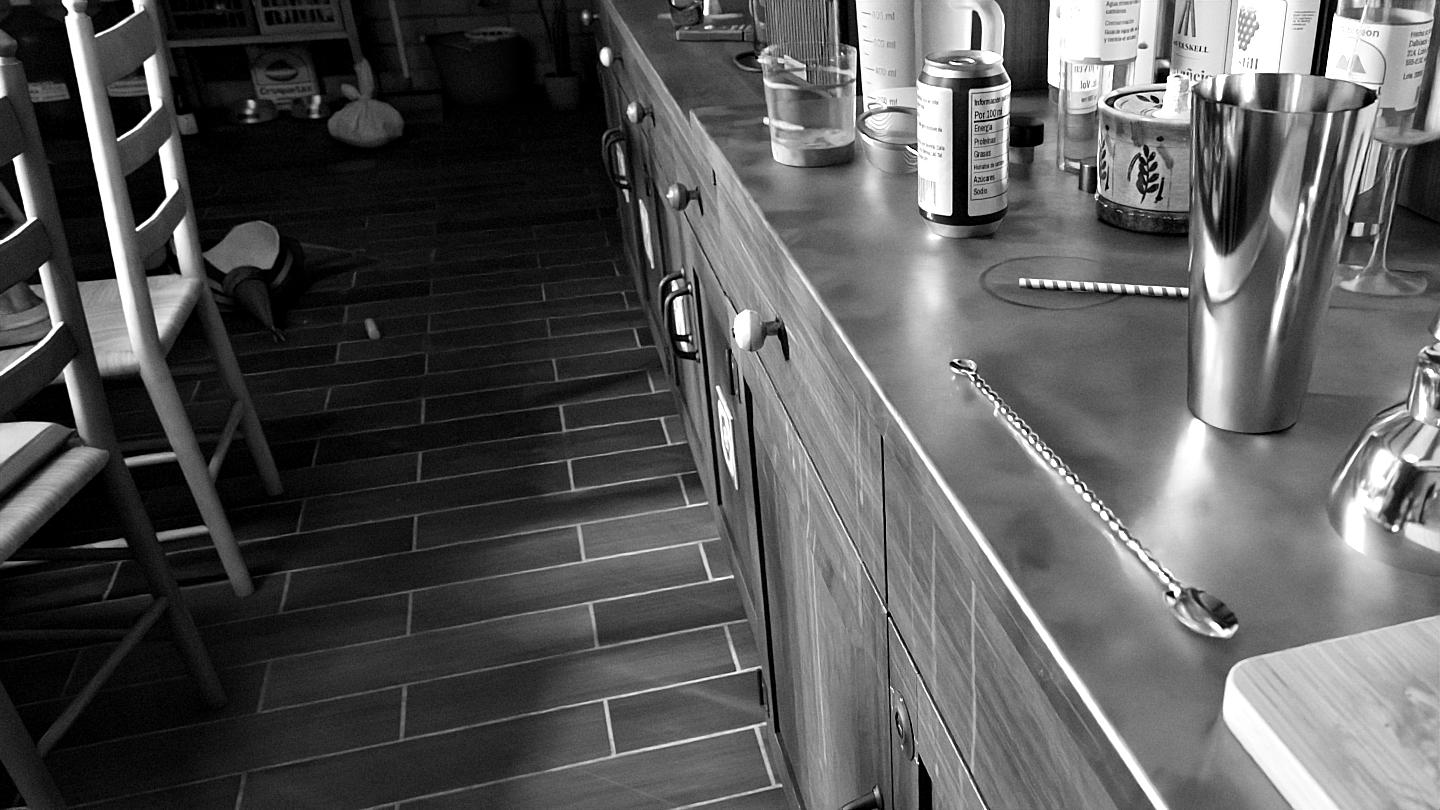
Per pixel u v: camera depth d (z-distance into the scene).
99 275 3.488
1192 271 0.621
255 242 3.337
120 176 1.779
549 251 3.666
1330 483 0.568
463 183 4.277
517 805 1.693
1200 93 0.607
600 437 2.635
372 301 3.317
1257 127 0.555
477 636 2.025
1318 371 0.708
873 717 0.944
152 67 2.027
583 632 2.035
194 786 1.724
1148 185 0.902
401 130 4.689
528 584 2.156
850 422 0.855
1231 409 0.634
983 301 0.802
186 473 1.999
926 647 0.751
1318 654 0.450
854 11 1.406
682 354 1.906
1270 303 0.598
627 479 2.478
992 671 0.628
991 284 0.829
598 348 3.045
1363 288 0.823
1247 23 0.927
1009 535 0.555
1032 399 0.676
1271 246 0.582
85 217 3.946
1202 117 0.575
